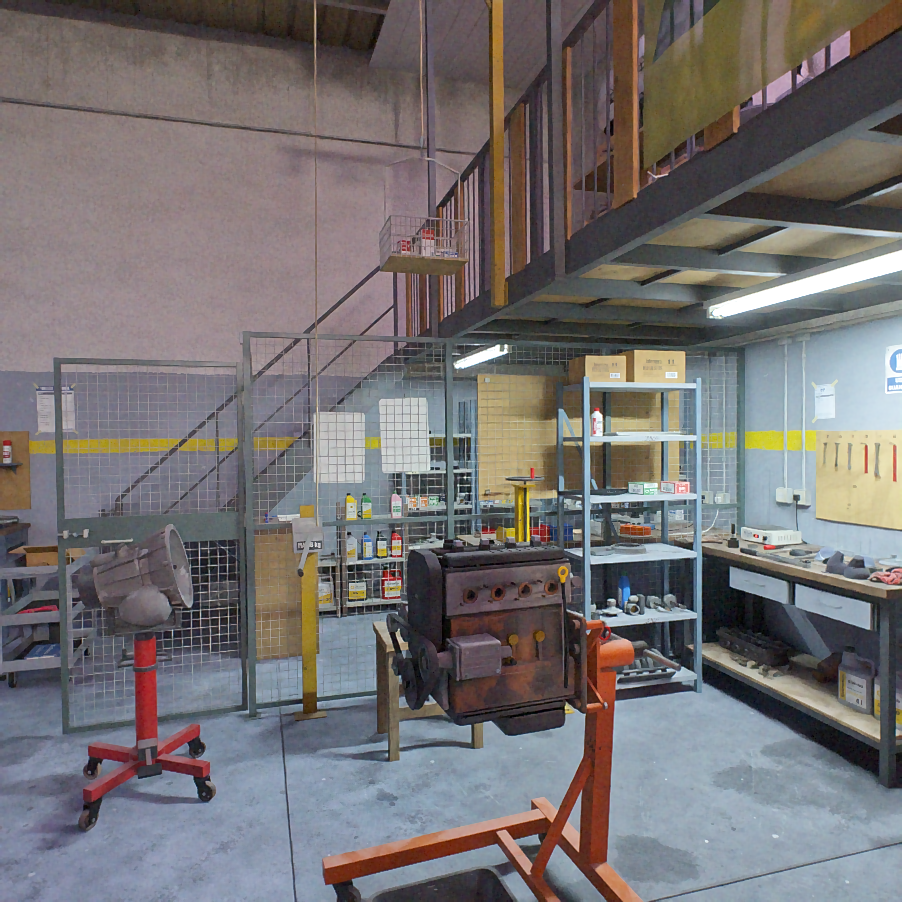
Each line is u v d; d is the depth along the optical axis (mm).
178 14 6097
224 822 2772
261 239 6469
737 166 1845
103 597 2924
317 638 4921
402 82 6828
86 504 6084
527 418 4299
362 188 6734
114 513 5849
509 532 4346
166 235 6230
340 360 6705
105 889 2364
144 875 2439
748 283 3571
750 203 2222
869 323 3756
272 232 6497
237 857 2538
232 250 6396
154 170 6190
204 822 2773
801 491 4183
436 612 1916
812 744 3412
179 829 2725
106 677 4487
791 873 2412
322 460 3915
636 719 3736
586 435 3858
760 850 2547
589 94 6826
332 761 3287
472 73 6856
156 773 2656
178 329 6275
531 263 3259
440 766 3226
